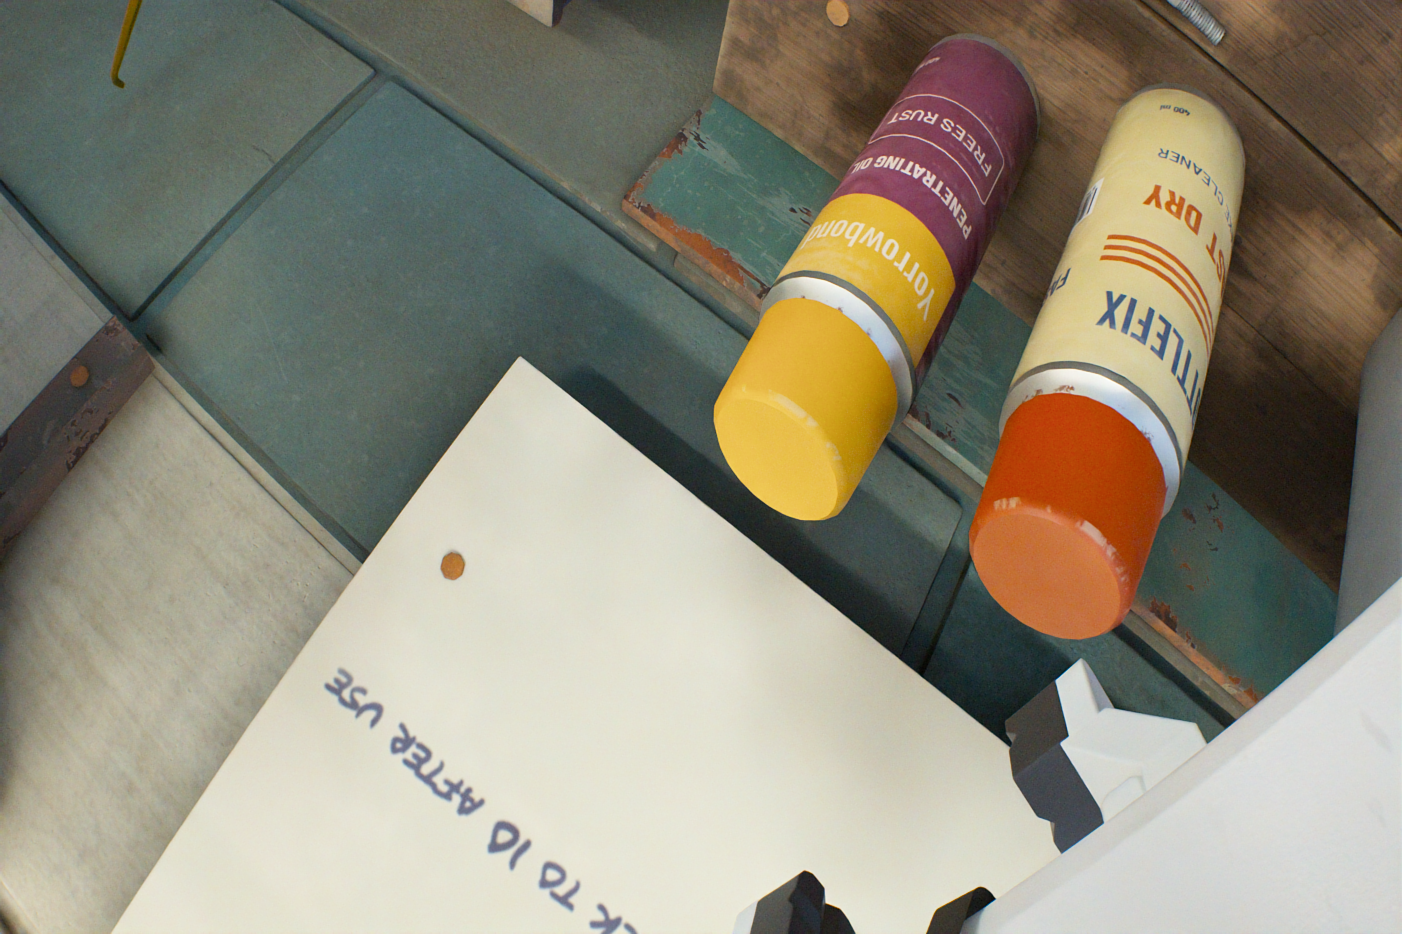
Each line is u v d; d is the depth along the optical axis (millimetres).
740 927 143
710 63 527
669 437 420
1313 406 382
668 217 453
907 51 404
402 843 295
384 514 381
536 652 331
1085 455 246
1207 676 420
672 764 324
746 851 316
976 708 392
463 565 338
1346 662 66
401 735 310
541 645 332
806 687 344
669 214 454
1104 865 75
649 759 323
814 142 474
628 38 524
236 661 346
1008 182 359
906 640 402
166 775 323
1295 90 300
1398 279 316
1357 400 364
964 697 393
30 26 457
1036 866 331
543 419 369
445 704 317
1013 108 361
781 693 341
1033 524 247
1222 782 69
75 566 346
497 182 462
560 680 328
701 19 542
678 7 543
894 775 336
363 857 291
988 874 327
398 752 307
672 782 321
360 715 310
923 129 340
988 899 91
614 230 468
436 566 336
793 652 349
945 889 322
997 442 435
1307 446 398
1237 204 318
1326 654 70
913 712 347
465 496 350
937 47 383
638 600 346
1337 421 378
